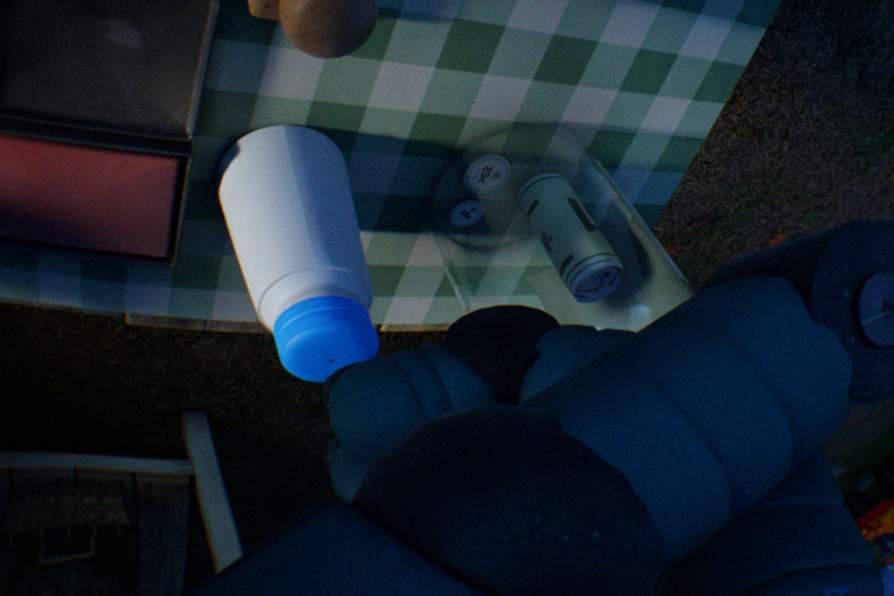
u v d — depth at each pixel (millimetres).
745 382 53
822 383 55
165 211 327
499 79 380
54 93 286
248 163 326
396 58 350
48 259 328
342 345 274
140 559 1509
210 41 300
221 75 319
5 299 328
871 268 63
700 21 411
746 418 52
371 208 392
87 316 1284
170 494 1385
